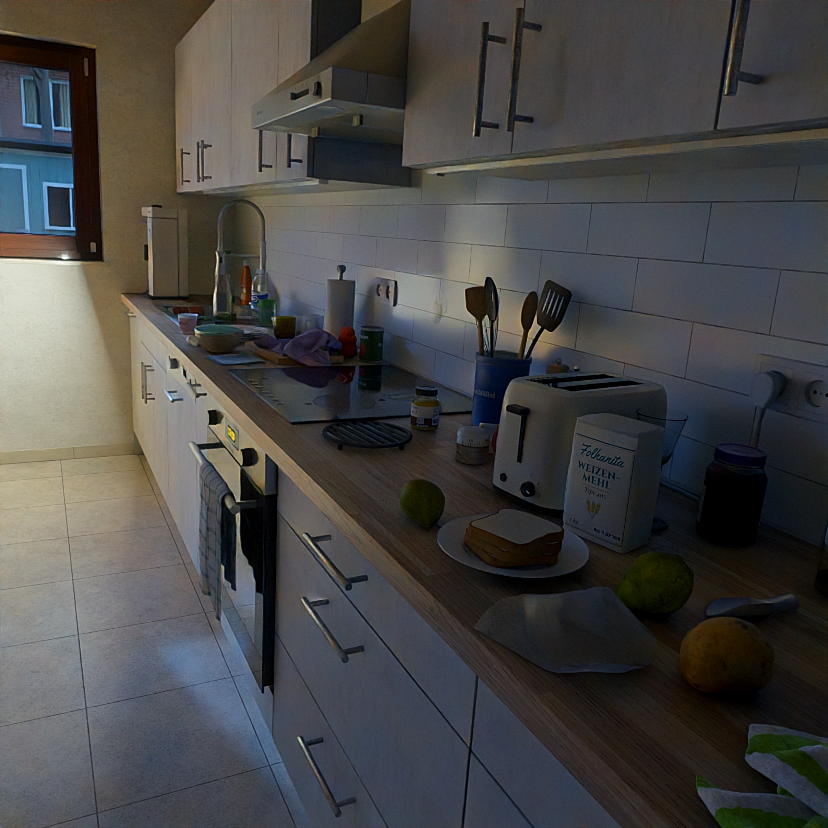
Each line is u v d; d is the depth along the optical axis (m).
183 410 2.540
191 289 4.041
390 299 2.294
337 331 2.472
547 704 0.657
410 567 0.910
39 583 2.624
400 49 1.492
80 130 3.666
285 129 1.880
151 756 1.817
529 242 1.648
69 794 1.680
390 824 1.090
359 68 1.415
